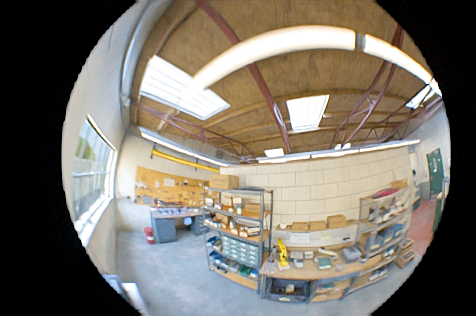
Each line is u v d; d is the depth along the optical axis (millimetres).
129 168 1228
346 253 460
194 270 810
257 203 1474
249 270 844
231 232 1122
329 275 310
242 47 342
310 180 1307
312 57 750
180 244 1506
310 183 1294
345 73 800
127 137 1173
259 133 3828
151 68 495
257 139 4477
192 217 2562
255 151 5496
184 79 1022
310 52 679
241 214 1180
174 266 658
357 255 318
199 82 547
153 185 1915
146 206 1508
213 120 2467
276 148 5001
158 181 2109
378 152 816
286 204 1352
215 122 2415
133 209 1049
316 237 973
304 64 906
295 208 1278
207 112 2179
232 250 994
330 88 1266
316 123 3072
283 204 1371
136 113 986
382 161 742
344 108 1783
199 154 2561
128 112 840
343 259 441
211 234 2658
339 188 1067
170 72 768
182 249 1337
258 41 303
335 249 717
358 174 964
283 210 1340
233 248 984
